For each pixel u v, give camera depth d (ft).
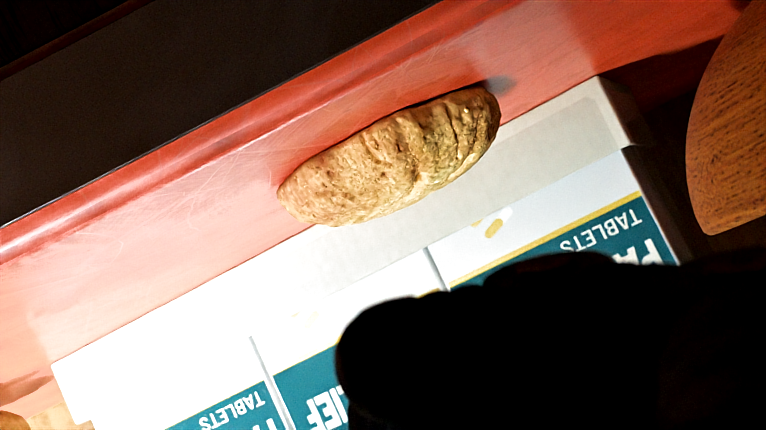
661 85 1.514
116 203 0.753
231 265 1.266
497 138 1.186
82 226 0.761
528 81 1.008
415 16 0.718
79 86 0.748
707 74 1.011
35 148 0.751
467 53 0.786
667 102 1.783
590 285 0.294
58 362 1.361
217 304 1.293
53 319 1.063
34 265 0.802
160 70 0.739
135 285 1.091
